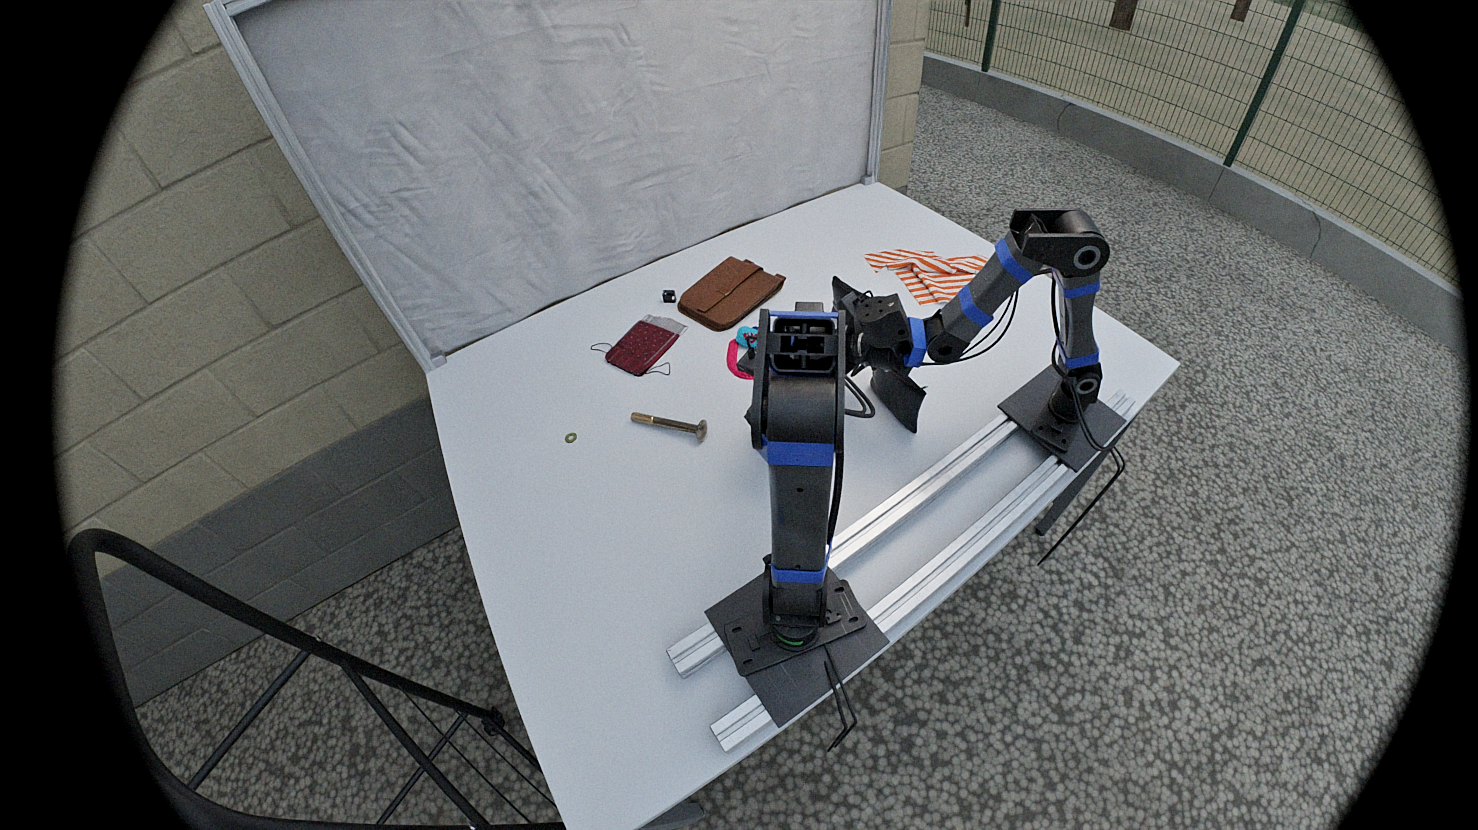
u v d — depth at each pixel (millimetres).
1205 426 1898
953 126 4142
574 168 1082
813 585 549
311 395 1181
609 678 679
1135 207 3161
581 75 957
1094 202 3198
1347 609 1315
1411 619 1236
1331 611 1323
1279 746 1099
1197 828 1015
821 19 1173
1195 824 1022
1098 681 1319
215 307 913
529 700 658
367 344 1208
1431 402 1868
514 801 1198
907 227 1420
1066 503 1476
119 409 859
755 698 621
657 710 649
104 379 808
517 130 954
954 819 1133
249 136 784
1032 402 912
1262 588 1422
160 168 703
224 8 520
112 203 670
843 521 829
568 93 965
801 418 408
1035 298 1187
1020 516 783
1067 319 716
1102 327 1109
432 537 1744
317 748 1253
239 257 897
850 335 867
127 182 672
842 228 1428
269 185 862
